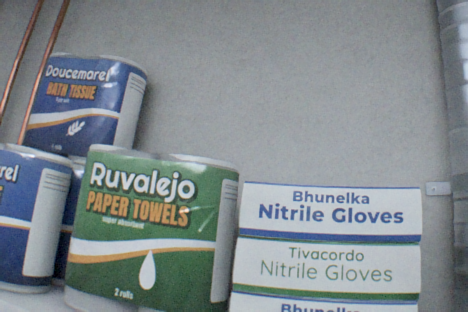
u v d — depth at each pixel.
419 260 0.399
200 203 0.460
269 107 0.731
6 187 0.439
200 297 0.406
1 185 0.440
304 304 0.386
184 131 0.722
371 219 0.431
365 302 0.379
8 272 0.387
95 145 0.504
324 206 0.441
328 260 0.409
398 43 0.767
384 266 0.400
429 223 0.594
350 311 0.376
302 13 0.826
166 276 0.408
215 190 0.478
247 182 0.461
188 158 0.486
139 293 0.398
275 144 0.693
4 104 0.752
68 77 0.662
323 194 0.449
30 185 0.452
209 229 0.451
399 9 0.805
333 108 0.716
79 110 0.626
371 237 0.421
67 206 0.539
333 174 0.655
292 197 0.448
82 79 0.658
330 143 0.684
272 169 0.671
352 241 0.420
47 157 0.484
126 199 0.460
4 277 0.381
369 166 0.655
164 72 0.792
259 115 0.725
